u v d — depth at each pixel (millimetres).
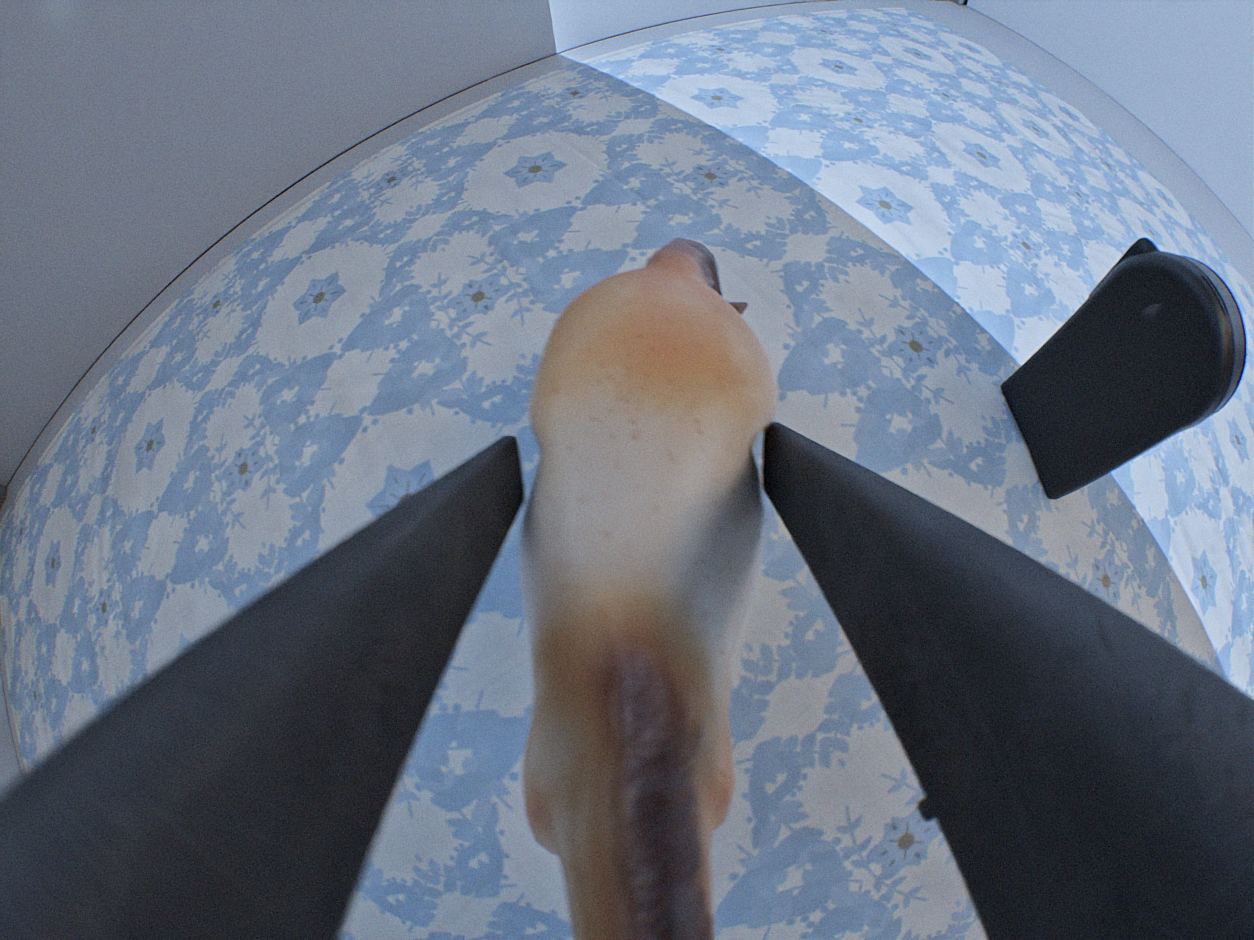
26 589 196
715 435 82
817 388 224
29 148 116
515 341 242
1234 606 152
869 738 164
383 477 218
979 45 437
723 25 405
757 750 167
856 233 264
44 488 233
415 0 264
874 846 145
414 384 237
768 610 188
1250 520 170
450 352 243
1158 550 177
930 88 354
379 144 339
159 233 265
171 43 159
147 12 125
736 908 140
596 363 85
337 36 251
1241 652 138
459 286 260
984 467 204
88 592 197
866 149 301
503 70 371
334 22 239
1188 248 279
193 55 181
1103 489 194
